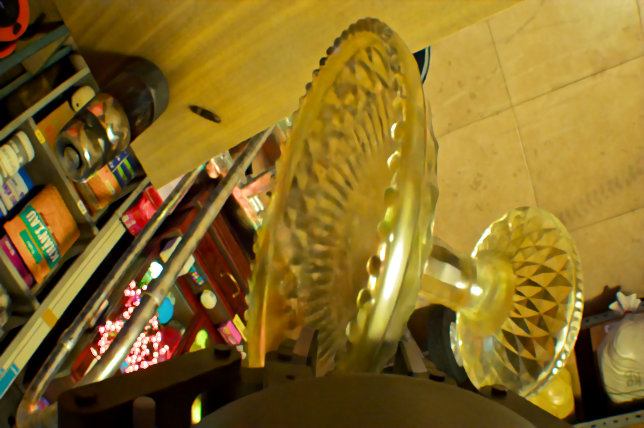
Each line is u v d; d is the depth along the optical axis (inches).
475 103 56.32
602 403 64.40
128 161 64.46
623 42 47.09
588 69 49.90
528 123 55.41
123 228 70.66
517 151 57.61
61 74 68.71
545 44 50.22
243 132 20.76
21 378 53.96
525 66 52.20
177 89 20.61
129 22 19.56
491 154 58.91
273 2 17.45
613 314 62.42
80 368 50.69
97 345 52.73
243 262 75.62
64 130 15.85
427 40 16.54
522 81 53.17
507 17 50.16
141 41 19.88
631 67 48.06
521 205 61.06
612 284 62.45
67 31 54.50
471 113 57.10
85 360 51.54
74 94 58.98
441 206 64.82
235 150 70.14
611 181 55.38
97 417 3.28
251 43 18.55
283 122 52.88
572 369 60.55
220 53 19.14
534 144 56.45
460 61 54.35
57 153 16.36
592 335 62.02
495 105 55.65
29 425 26.85
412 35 16.61
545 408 57.44
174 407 4.11
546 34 49.65
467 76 54.98
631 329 52.71
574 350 65.18
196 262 66.92
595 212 58.12
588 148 54.39
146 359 72.21
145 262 62.36
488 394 4.89
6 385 49.03
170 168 23.03
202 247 69.02
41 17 55.73
